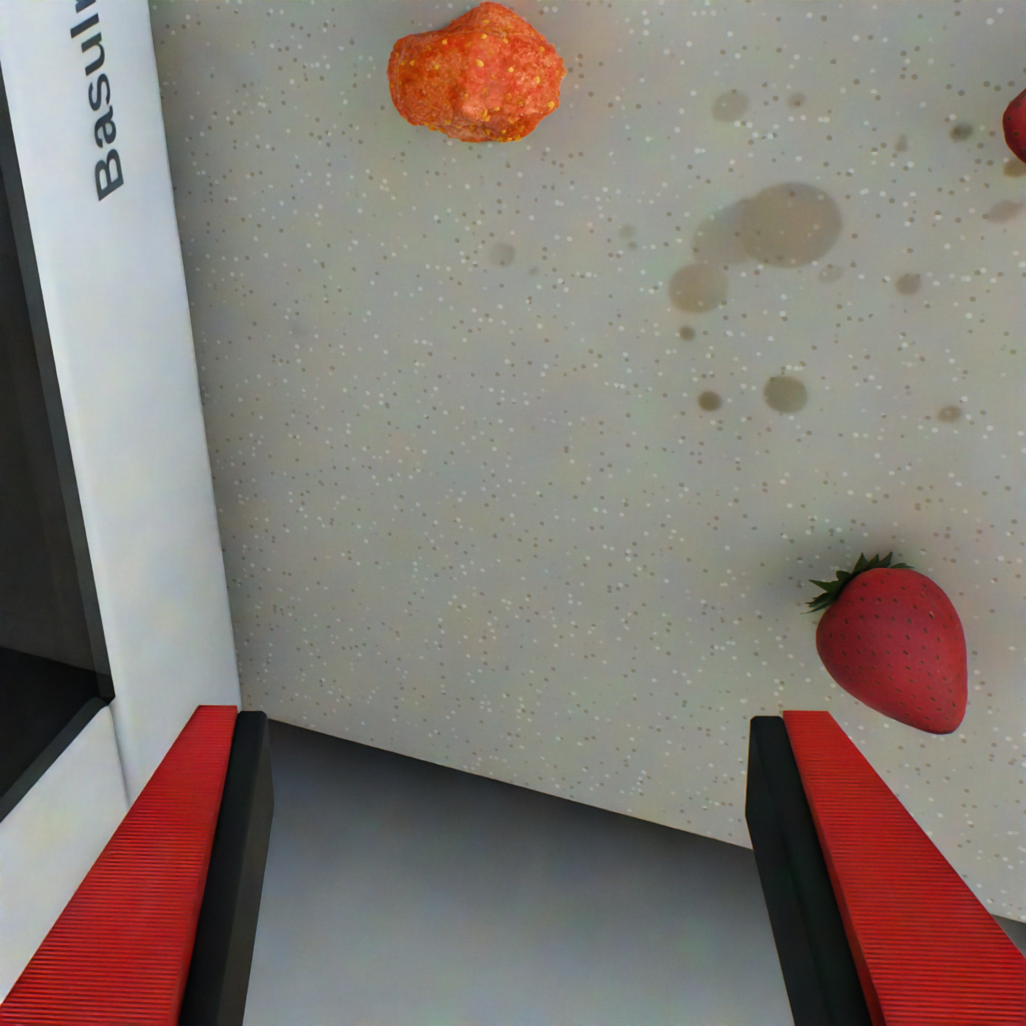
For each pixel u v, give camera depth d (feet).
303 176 1.048
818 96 0.862
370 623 1.203
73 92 0.931
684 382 0.980
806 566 0.998
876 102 0.848
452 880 1.252
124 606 1.067
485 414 1.064
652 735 1.120
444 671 1.188
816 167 0.880
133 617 1.079
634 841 1.258
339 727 1.272
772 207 0.902
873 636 0.915
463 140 0.925
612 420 1.018
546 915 1.210
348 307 1.078
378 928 1.223
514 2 0.921
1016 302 0.860
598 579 1.081
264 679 1.289
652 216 0.940
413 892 1.247
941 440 0.917
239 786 0.360
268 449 1.173
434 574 1.150
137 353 1.032
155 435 1.066
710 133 0.900
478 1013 1.146
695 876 1.221
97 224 0.972
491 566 1.121
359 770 1.367
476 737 1.203
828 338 0.922
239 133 1.057
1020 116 0.747
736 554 1.019
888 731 1.024
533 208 0.976
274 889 1.270
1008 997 0.277
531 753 1.183
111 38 0.954
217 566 1.165
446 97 0.886
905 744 1.022
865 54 0.840
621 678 1.110
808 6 0.843
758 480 0.986
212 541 1.153
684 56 0.887
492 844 1.277
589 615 1.098
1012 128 0.750
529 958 1.179
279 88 1.026
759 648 1.043
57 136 0.925
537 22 0.920
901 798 1.042
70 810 1.052
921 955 0.288
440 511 1.120
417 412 1.091
